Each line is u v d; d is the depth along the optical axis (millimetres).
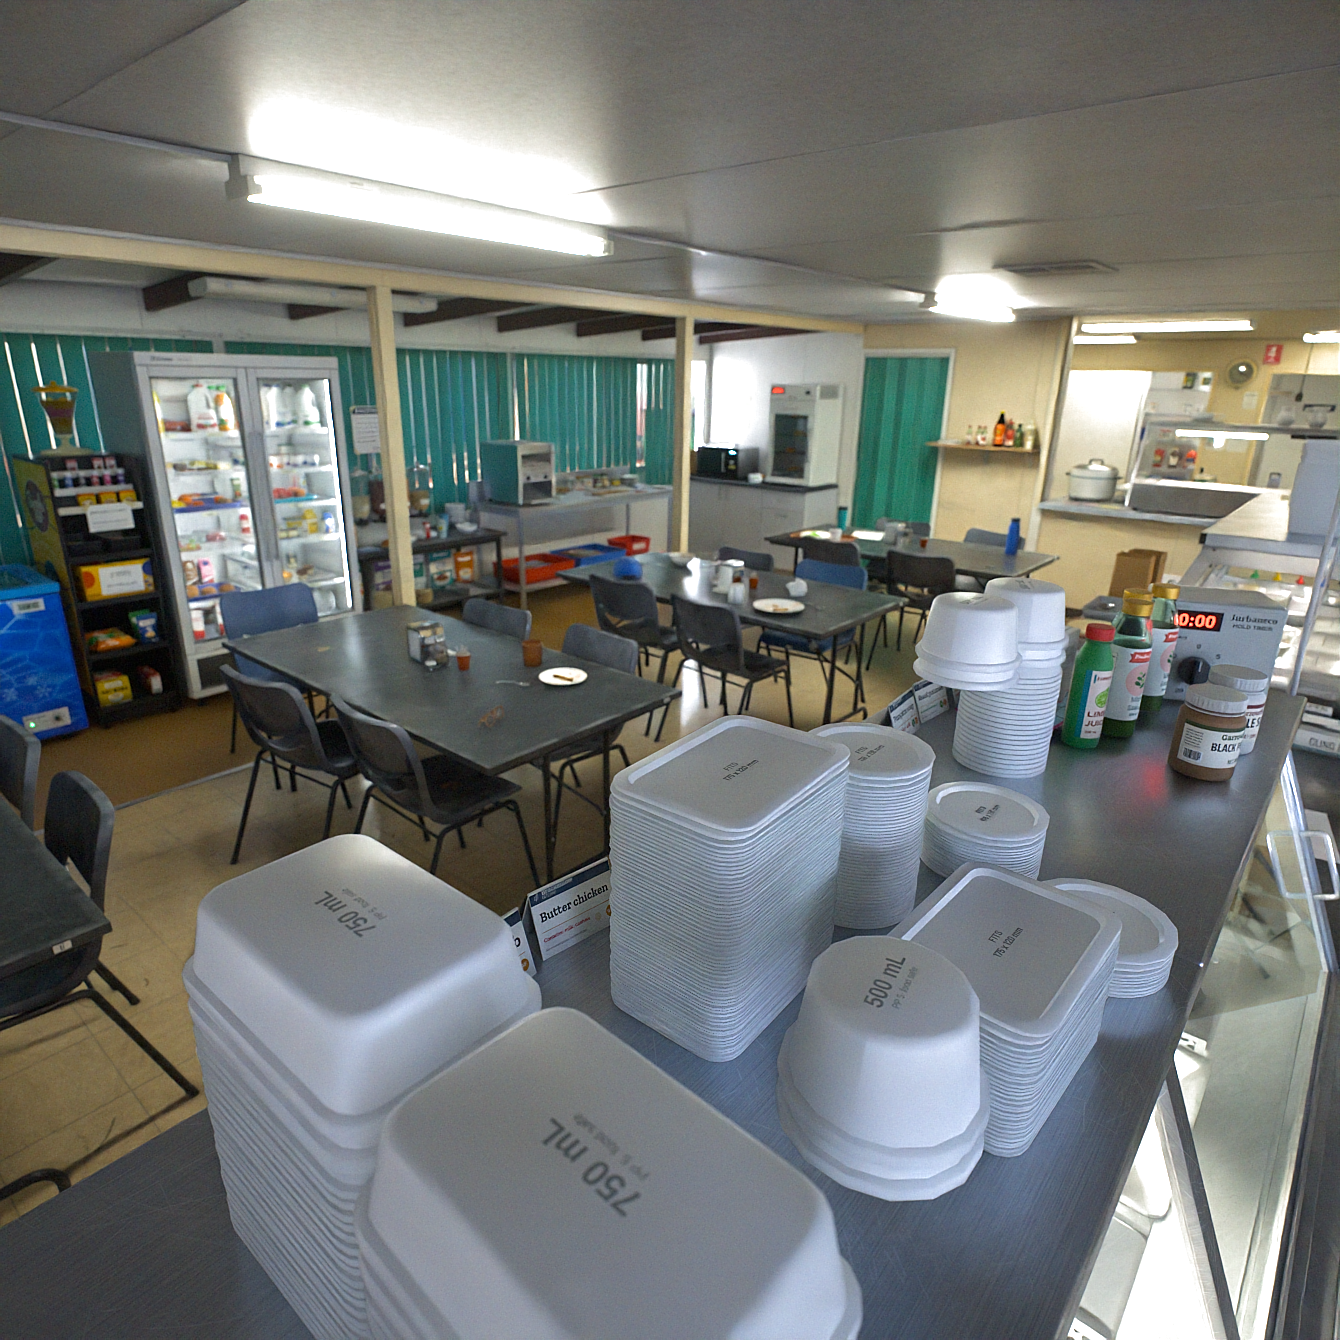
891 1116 431
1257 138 1741
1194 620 1292
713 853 566
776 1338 261
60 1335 439
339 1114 360
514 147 1923
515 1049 351
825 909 698
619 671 3326
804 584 4534
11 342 4349
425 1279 297
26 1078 2306
